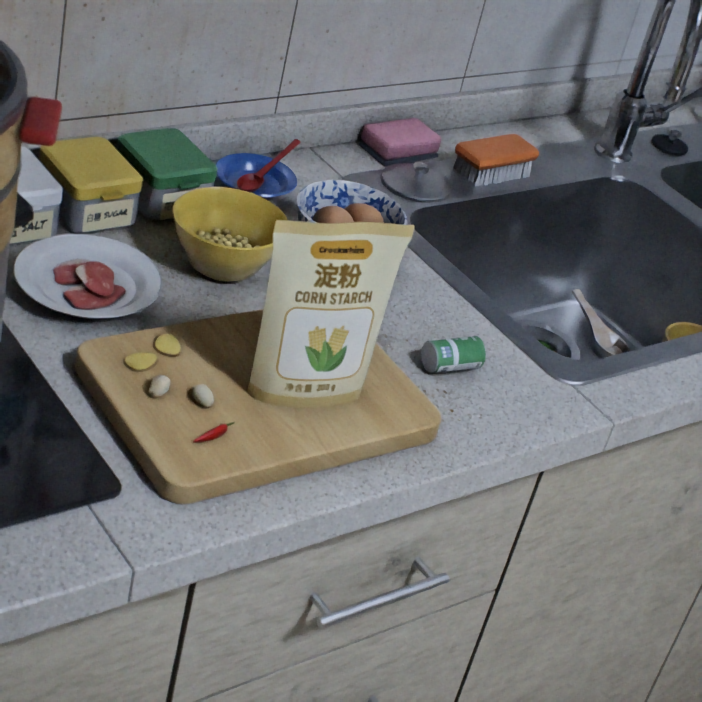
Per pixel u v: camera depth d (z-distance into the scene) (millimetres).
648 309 1981
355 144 1881
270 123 1782
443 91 1948
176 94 1693
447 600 1561
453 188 1833
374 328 1348
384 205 1651
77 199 1540
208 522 1245
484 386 1497
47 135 1140
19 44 1535
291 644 1432
